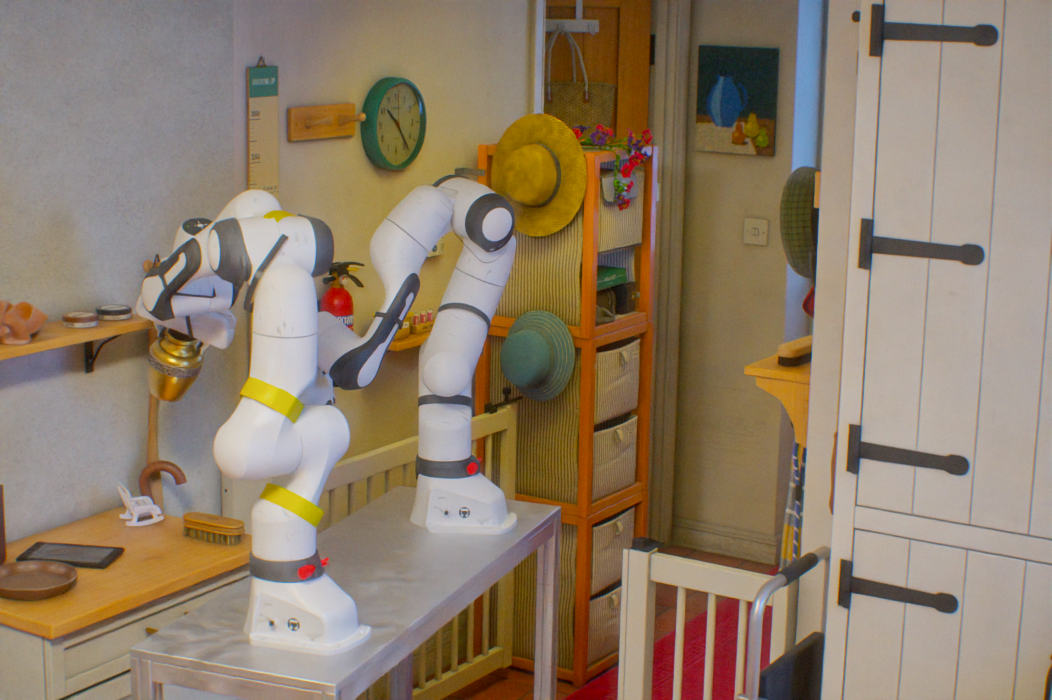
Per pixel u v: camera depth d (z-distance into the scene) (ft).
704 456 20.322
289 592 9.907
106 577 11.371
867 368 10.056
